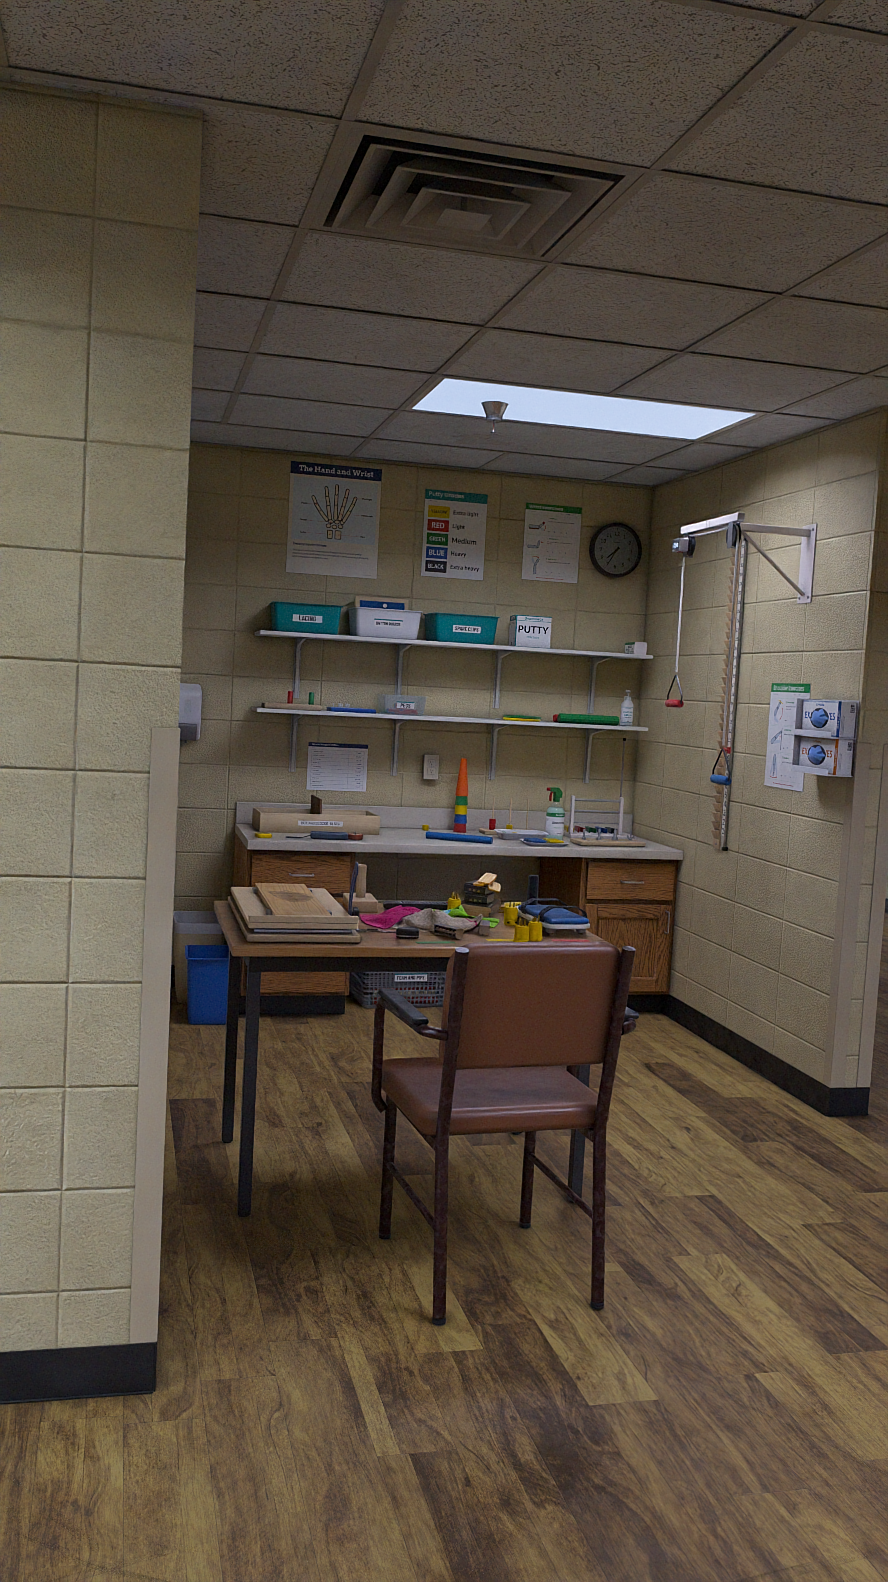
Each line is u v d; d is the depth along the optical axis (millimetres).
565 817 6400
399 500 6090
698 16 2000
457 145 2514
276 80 2289
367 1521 2240
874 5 1935
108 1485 2299
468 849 5651
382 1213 3389
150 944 2530
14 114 2347
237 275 3412
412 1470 2395
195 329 3960
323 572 6033
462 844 5691
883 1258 3444
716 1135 4363
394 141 2539
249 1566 2109
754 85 2208
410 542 6119
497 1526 2246
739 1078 5049
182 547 2483
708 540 5754
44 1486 2286
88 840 2489
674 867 5917
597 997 3014
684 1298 3151
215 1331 2867
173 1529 2190
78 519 2434
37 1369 2550
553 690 6348
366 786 6171
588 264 3175
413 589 6142
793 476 5036
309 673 6061
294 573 6005
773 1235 3557
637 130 2410
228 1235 3368
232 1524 2212
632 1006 6033
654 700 6277
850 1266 3383
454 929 3620
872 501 4494
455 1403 2629
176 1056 4933
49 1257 2541
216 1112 4320
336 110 2395
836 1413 2667
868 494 4520
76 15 2098
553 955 2951
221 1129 4160
